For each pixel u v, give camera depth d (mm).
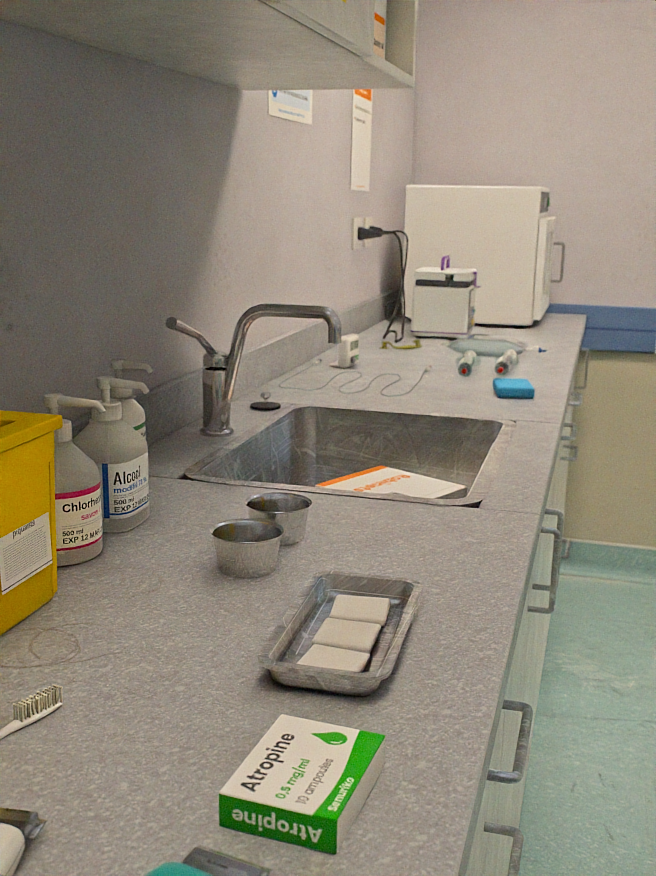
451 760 675
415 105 3305
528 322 2868
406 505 1228
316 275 2350
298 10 1014
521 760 870
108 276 1369
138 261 1453
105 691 761
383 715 732
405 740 699
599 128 3165
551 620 3083
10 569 845
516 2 3146
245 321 1515
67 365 1283
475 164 3296
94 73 1288
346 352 2181
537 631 1973
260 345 1962
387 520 1171
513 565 1034
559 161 3221
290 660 808
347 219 2583
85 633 860
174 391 1569
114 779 647
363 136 2662
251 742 693
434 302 2632
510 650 861
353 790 599
